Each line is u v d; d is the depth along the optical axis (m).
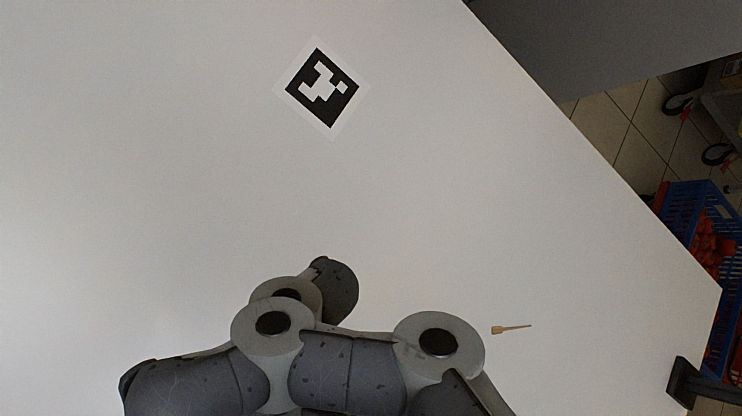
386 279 0.502
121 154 0.391
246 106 0.443
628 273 0.695
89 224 0.377
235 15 0.443
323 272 0.186
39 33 0.369
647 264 0.718
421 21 0.545
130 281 0.388
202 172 0.420
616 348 0.672
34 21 0.368
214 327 0.417
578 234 0.649
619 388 0.670
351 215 0.487
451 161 0.553
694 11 1.061
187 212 0.412
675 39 1.109
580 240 0.650
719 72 2.030
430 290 0.528
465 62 0.573
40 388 0.355
